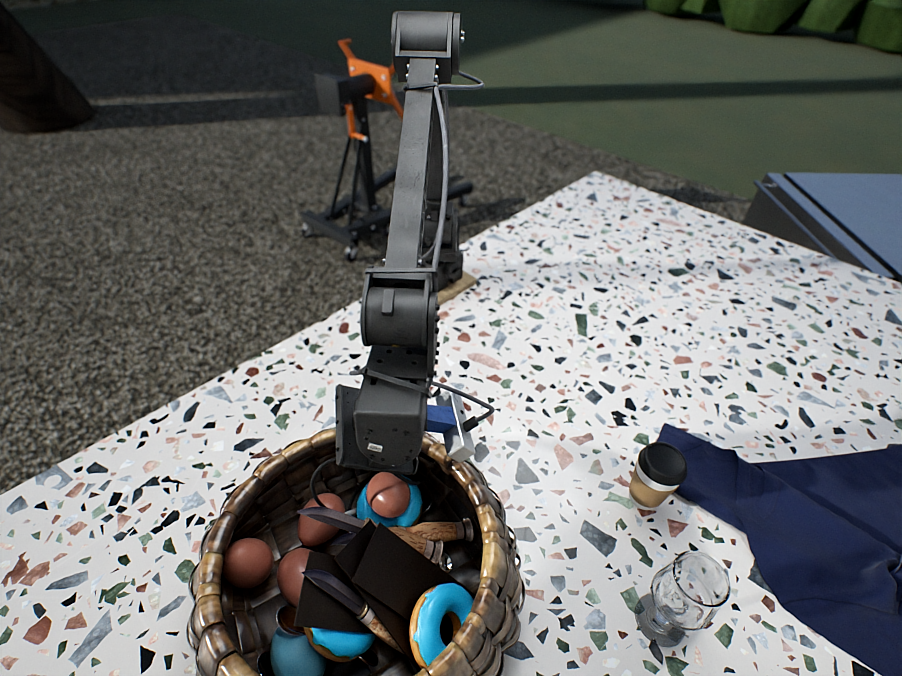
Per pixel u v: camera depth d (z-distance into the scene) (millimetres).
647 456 667
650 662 585
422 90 569
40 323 2353
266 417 842
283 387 892
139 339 2280
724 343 992
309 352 959
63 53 5871
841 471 776
